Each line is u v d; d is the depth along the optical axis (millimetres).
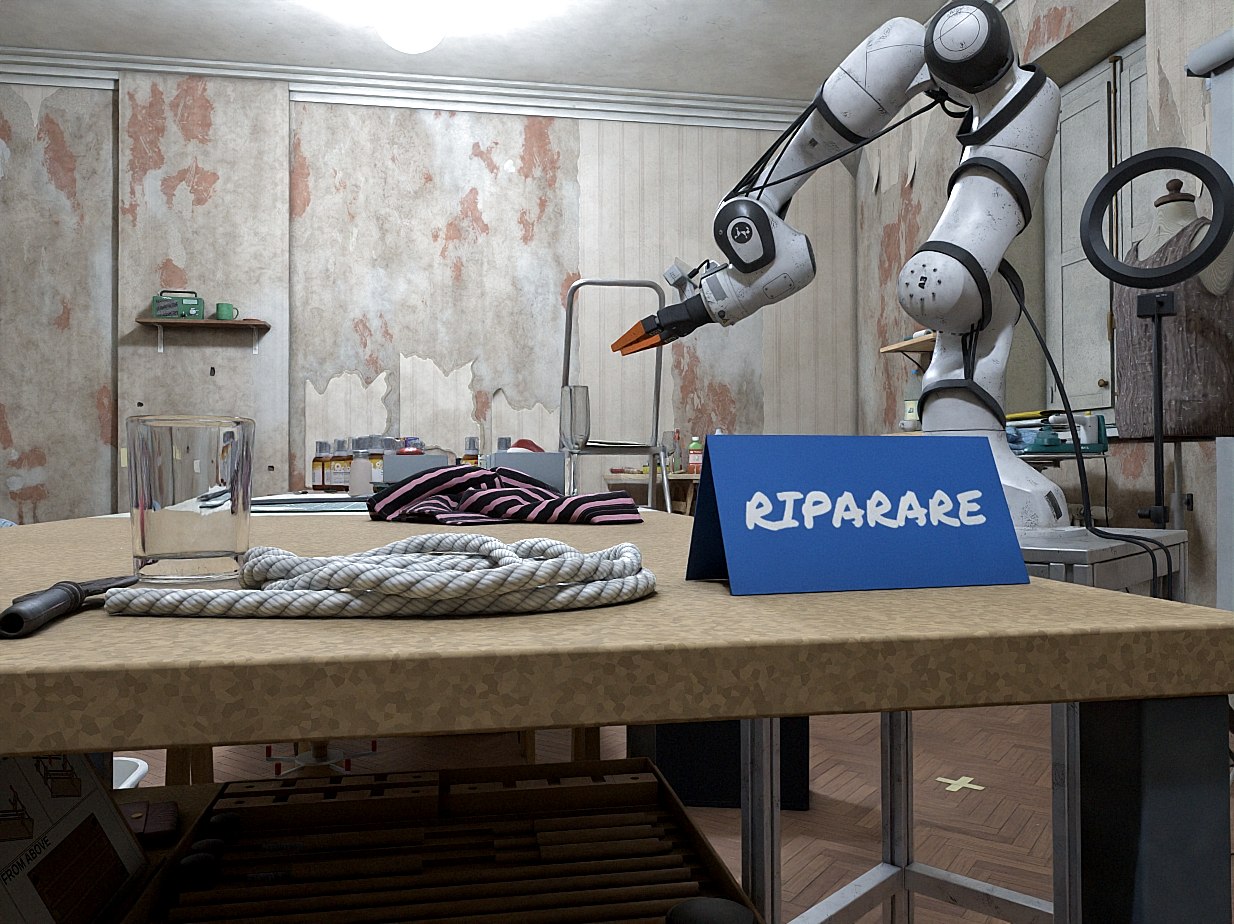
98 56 4838
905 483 444
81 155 4958
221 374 5011
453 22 4524
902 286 1249
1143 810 322
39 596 327
